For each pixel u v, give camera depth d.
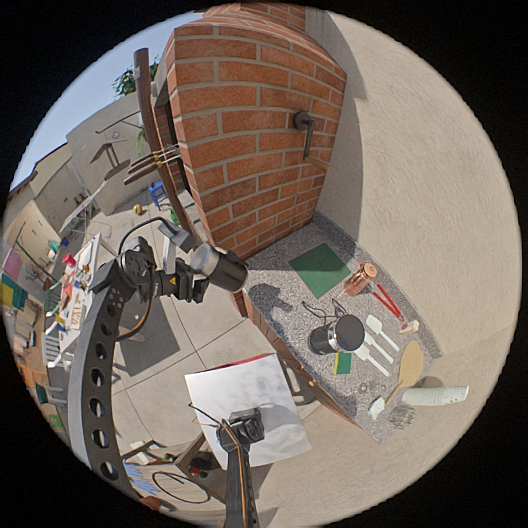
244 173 0.358
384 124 0.225
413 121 0.129
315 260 0.657
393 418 0.218
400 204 0.359
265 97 0.201
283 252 0.680
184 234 0.230
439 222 0.240
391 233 0.451
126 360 1.001
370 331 0.478
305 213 0.721
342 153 0.442
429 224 0.282
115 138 1.367
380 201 0.429
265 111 0.235
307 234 0.747
